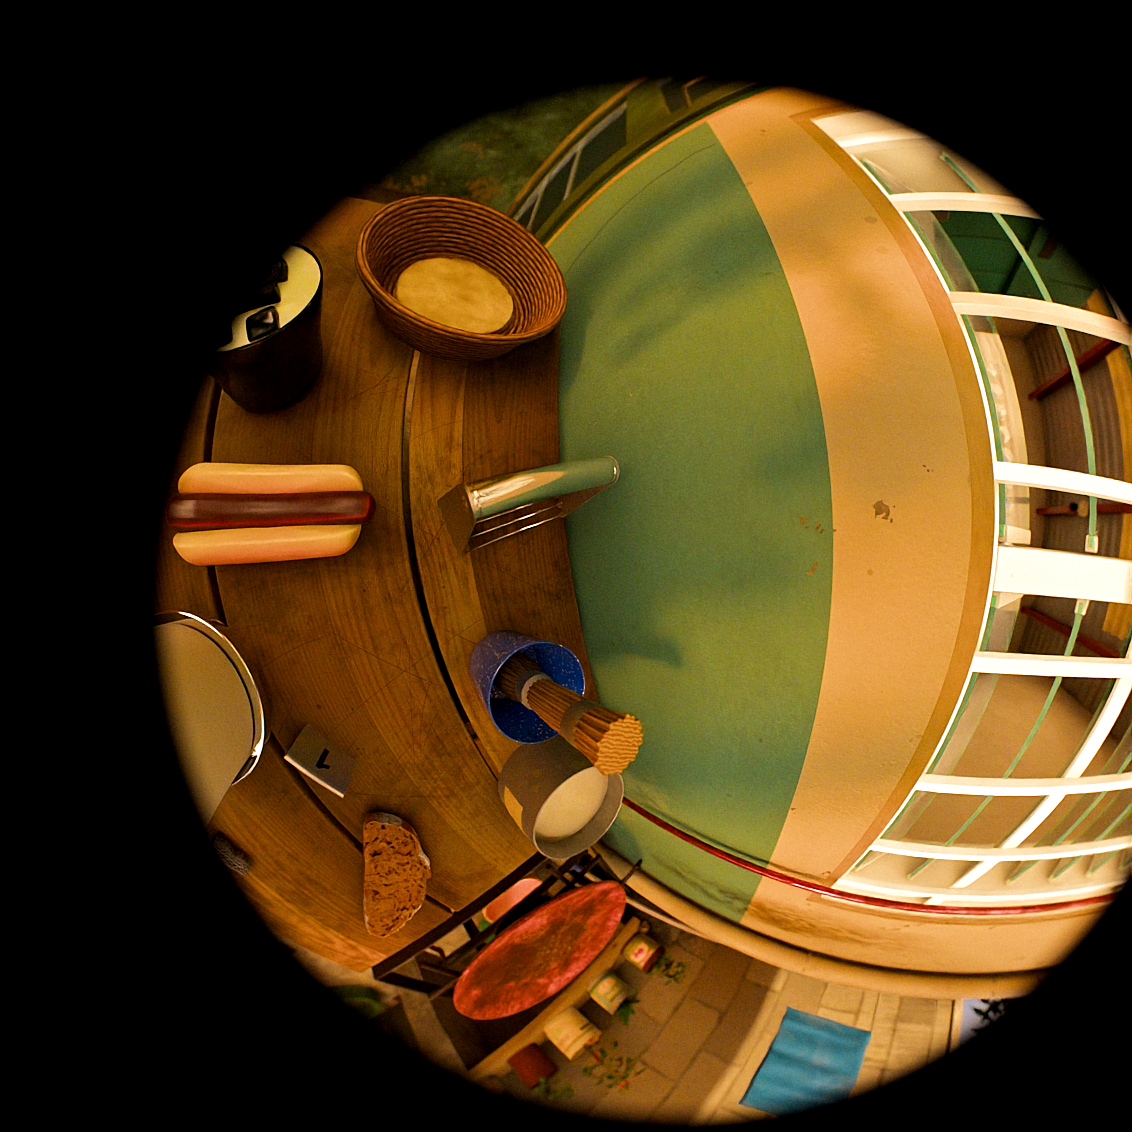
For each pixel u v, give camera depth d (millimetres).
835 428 116
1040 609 848
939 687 113
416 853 93
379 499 107
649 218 97
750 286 102
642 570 230
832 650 153
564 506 221
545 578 252
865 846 163
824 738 169
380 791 94
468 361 133
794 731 183
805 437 128
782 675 179
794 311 97
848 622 143
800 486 139
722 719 222
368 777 89
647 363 168
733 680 205
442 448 142
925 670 117
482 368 147
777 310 102
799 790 192
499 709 184
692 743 255
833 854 183
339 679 85
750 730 208
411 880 77
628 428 197
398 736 120
